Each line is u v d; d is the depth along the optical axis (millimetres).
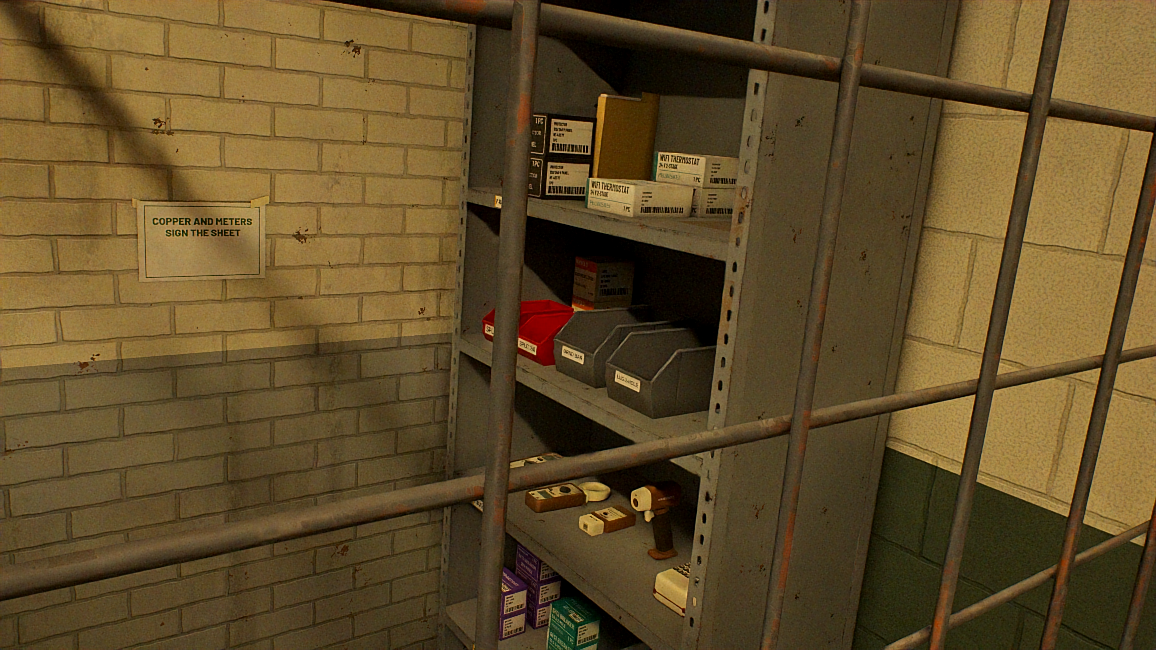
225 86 1811
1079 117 160
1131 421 1303
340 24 1922
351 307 2087
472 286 2081
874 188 1448
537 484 102
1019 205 148
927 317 1567
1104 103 1305
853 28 113
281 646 2180
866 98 1383
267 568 2110
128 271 1781
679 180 1726
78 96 1660
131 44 1693
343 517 87
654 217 1619
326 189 1986
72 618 1868
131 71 1703
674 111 2054
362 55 1966
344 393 2127
